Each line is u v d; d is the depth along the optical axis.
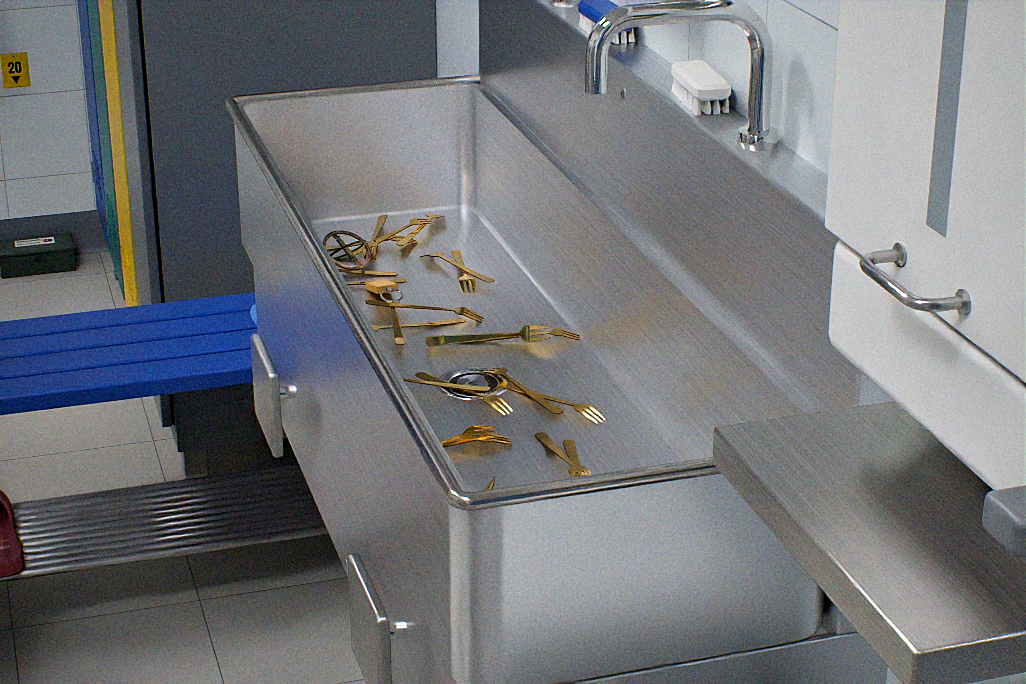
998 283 1.076
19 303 4.235
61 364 2.858
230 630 3.009
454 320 2.389
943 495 1.234
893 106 1.171
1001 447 1.104
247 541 2.998
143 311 3.044
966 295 1.109
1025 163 1.032
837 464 1.274
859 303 1.262
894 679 1.773
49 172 4.419
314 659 2.934
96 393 2.793
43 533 3.014
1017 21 1.022
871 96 1.198
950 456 1.284
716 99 1.949
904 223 1.176
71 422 3.688
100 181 4.099
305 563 3.199
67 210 4.468
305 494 3.129
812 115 1.798
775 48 1.860
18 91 4.324
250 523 3.043
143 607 3.071
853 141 1.230
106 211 4.026
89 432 3.648
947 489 1.241
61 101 4.362
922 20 1.123
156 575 3.163
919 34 1.128
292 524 3.040
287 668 2.911
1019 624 1.092
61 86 4.349
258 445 3.598
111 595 3.105
